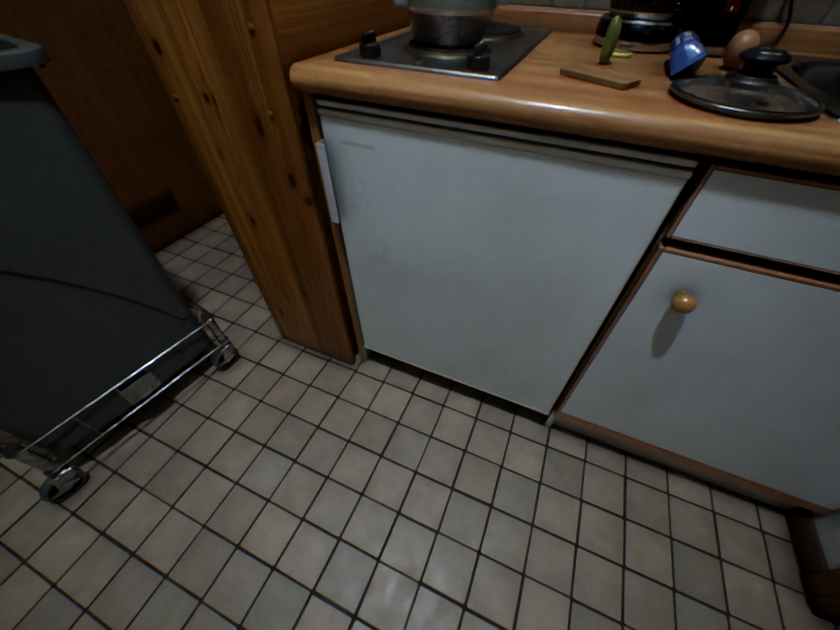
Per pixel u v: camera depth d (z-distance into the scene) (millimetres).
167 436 991
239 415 1038
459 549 816
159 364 945
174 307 914
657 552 819
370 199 687
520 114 465
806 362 559
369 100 539
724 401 679
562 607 747
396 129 567
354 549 813
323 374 1143
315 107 607
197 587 760
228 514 858
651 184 475
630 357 697
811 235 442
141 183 1426
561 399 914
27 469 922
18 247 616
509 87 485
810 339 532
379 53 585
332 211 719
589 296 638
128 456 950
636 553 817
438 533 839
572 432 1020
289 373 1143
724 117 411
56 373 750
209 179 800
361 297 925
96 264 726
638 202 497
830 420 614
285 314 1106
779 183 420
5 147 559
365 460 954
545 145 500
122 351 847
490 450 979
